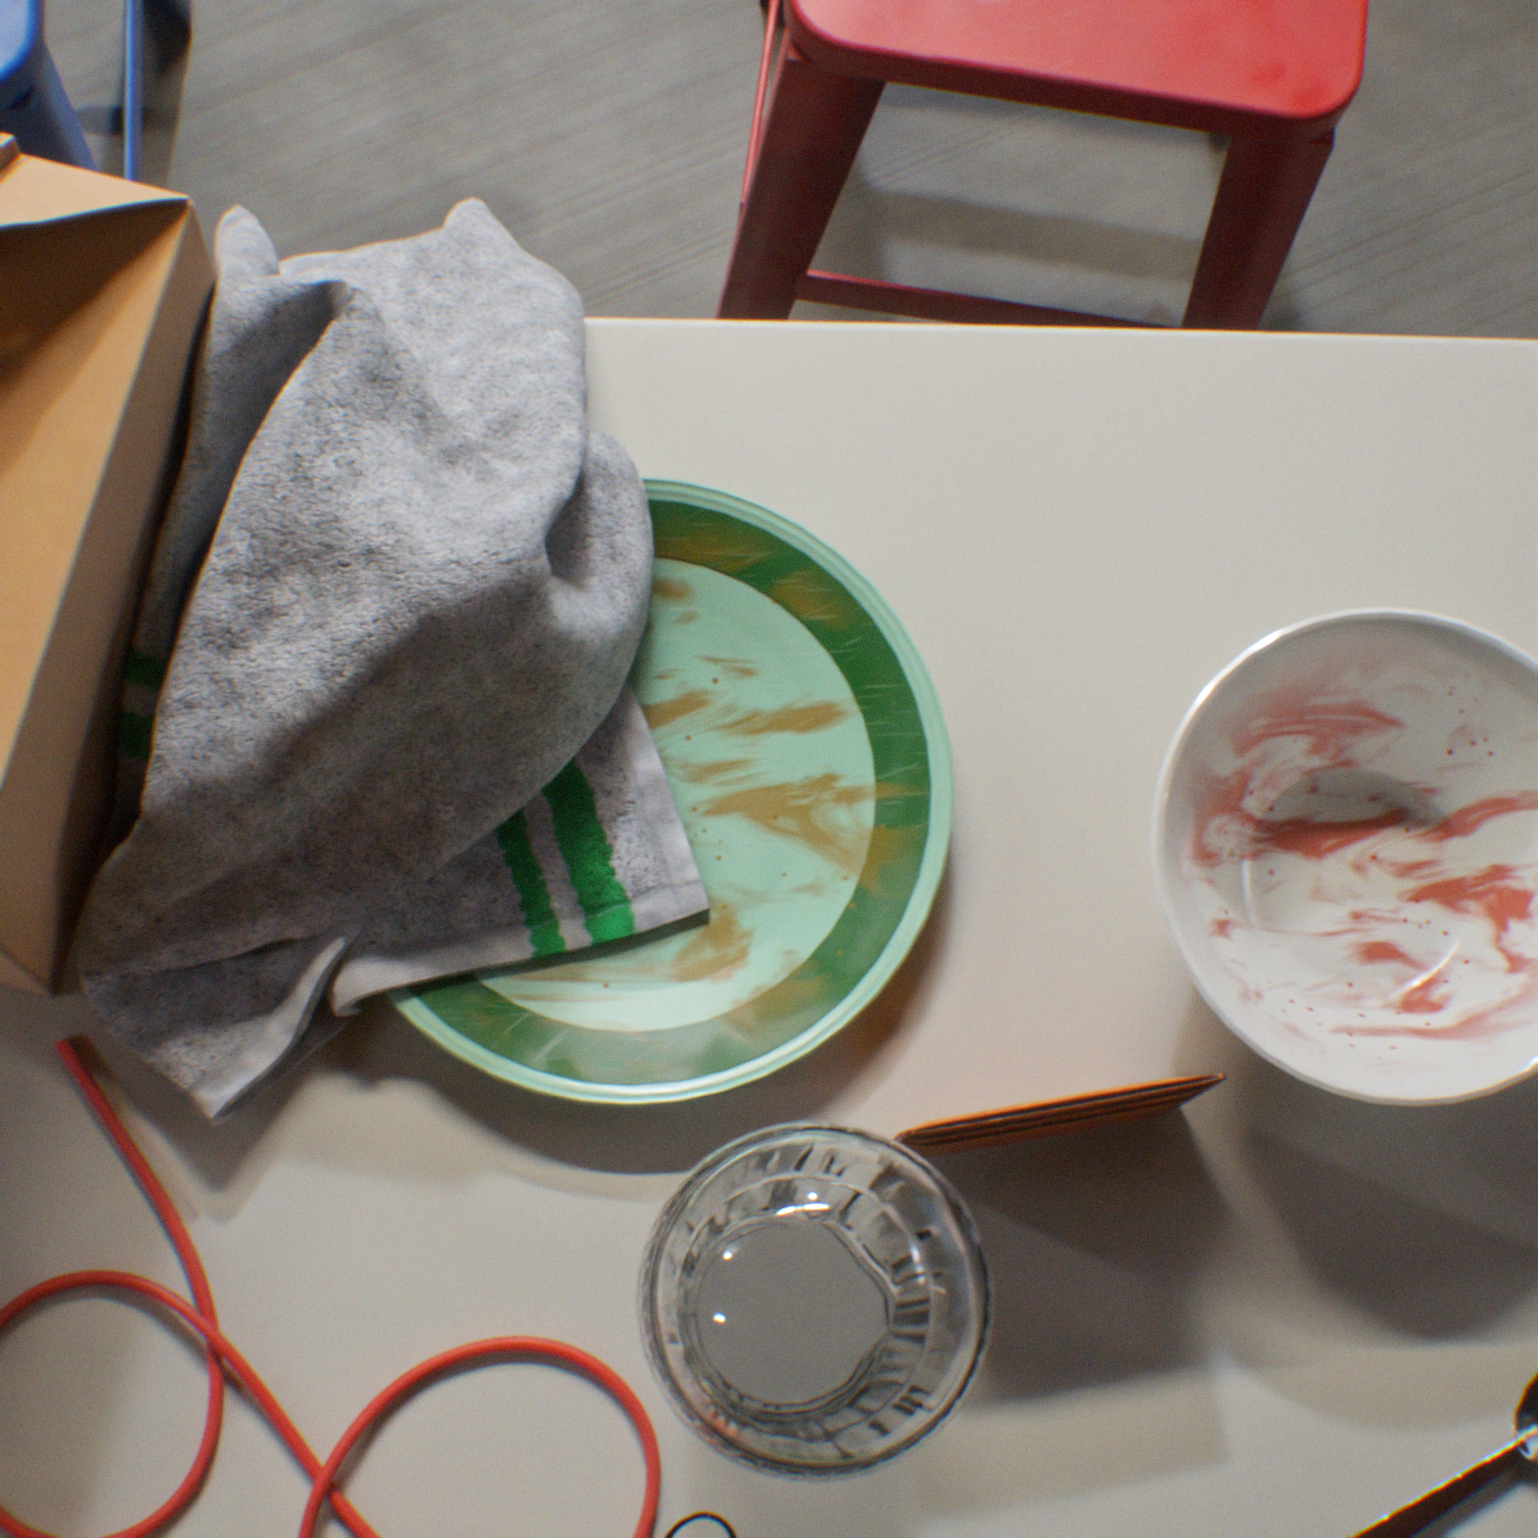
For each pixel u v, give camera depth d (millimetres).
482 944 908
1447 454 984
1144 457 976
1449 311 1803
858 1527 886
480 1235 900
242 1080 886
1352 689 923
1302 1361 907
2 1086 901
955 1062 923
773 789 935
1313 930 932
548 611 861
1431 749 934
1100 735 952
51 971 892
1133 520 970
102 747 883
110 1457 876
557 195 1782
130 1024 897
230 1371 885
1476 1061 881
